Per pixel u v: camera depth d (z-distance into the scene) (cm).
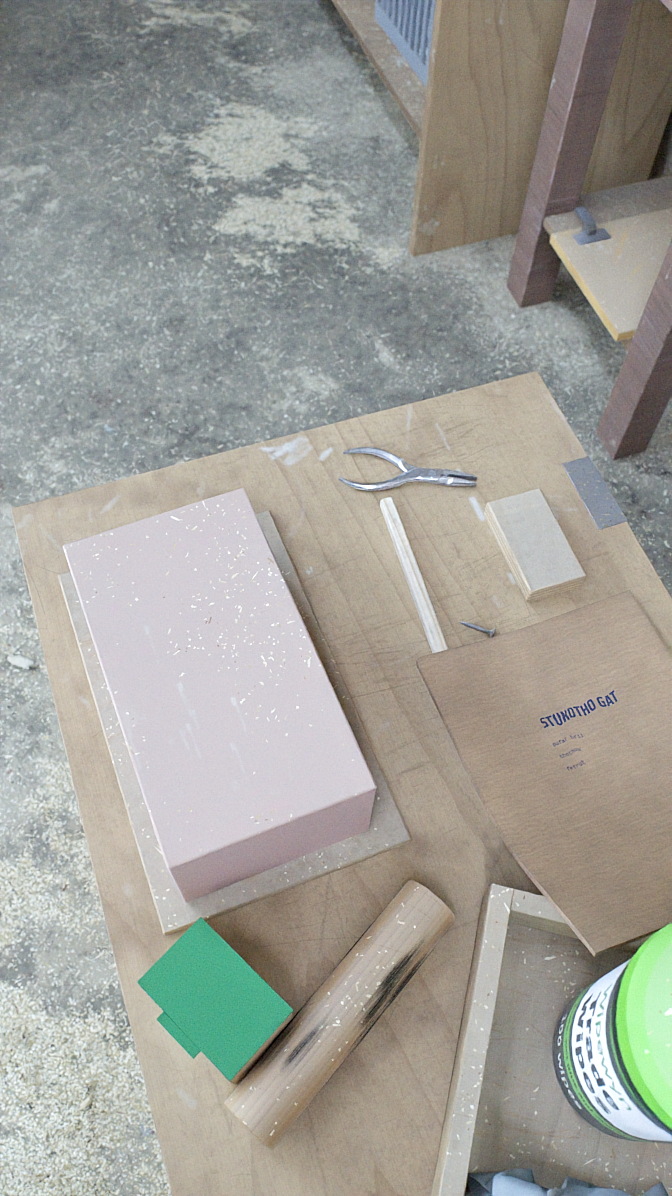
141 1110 119.8
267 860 71.1
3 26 233.9
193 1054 62.9
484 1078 67.1
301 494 91.8
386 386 178.4
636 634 84.6
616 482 168.7
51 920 131.0
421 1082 67.4
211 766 66.6
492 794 75.6
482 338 184.8
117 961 71.0
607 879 71.5
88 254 194.3
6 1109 119.5
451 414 96.9
